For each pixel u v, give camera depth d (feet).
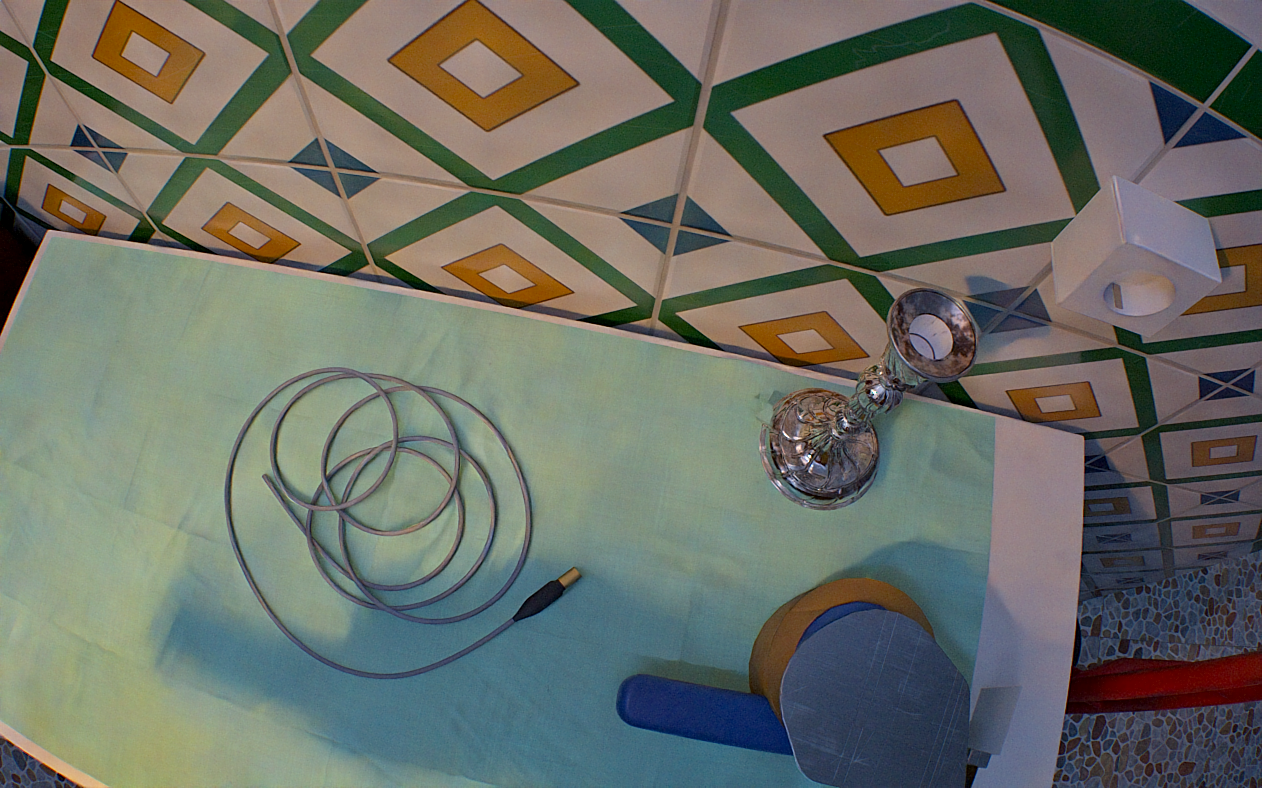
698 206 1.286
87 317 1.622
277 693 1.376
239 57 1.064
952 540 1.581
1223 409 1.454
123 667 1.350
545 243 1.497
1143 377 1.436
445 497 1.526
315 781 1.321
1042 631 1.521
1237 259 0.982
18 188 1.573
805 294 1.481
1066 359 1.461
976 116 0.925
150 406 1.557
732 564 1.538
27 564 1.396
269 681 1.383
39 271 1.658
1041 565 1.574
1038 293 1.273
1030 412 1.737
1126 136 0.853
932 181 1.080
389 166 1.328
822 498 1.554
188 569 1.444
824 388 1.682
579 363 1.663
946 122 0.954
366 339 1.650
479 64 1.041
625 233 1.411
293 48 1.039
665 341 1.696
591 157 1.214
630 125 1.121
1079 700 1.855
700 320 1.675
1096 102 0.820
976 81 0.866
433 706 1.400
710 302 1.592
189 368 1.596
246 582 1.449
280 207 1.525
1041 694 1.470
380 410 1.597
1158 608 4.056
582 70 1.023
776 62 0.935
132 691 1.335
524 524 1.538
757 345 1.730
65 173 1.478
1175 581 4.125
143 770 1.275
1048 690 1.474
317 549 1.478
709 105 1.045
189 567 1.446
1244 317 1.114
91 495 1.472
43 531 1.429
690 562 1.532
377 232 1.567
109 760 1.270
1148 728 3.773
